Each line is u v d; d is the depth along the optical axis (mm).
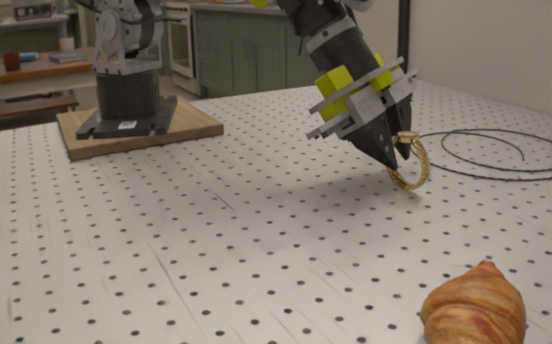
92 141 651
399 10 1085
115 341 303
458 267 378
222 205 496
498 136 698
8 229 448
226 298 349
